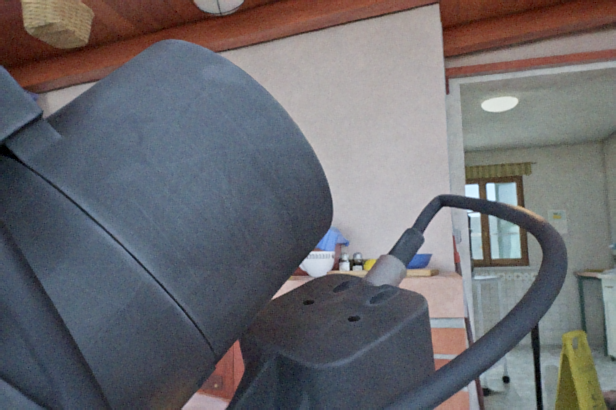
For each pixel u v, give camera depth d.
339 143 2.222
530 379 4.462
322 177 0.105
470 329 2.117
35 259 0.074
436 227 2.080
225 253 0.090
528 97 4.492
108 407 0.066
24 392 0.070
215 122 0.092
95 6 2.117
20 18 2.144
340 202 2.192
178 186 0.086
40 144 0.086
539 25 2.541
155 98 0.092
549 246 0.107
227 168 0.091
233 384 1.380
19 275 0.059
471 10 2.507
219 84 0.096
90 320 0.075
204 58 0.099
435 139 2.120
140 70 0.099
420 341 0.142
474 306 6.412
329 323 0.142
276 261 0.101
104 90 0.096
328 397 0.125
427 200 2.101
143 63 0.101
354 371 0.125
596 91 4.375
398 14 2.219
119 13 2.189
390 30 2.220
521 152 6.478
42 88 2.579
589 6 2.492
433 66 2.155
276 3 2.229
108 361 0.076
